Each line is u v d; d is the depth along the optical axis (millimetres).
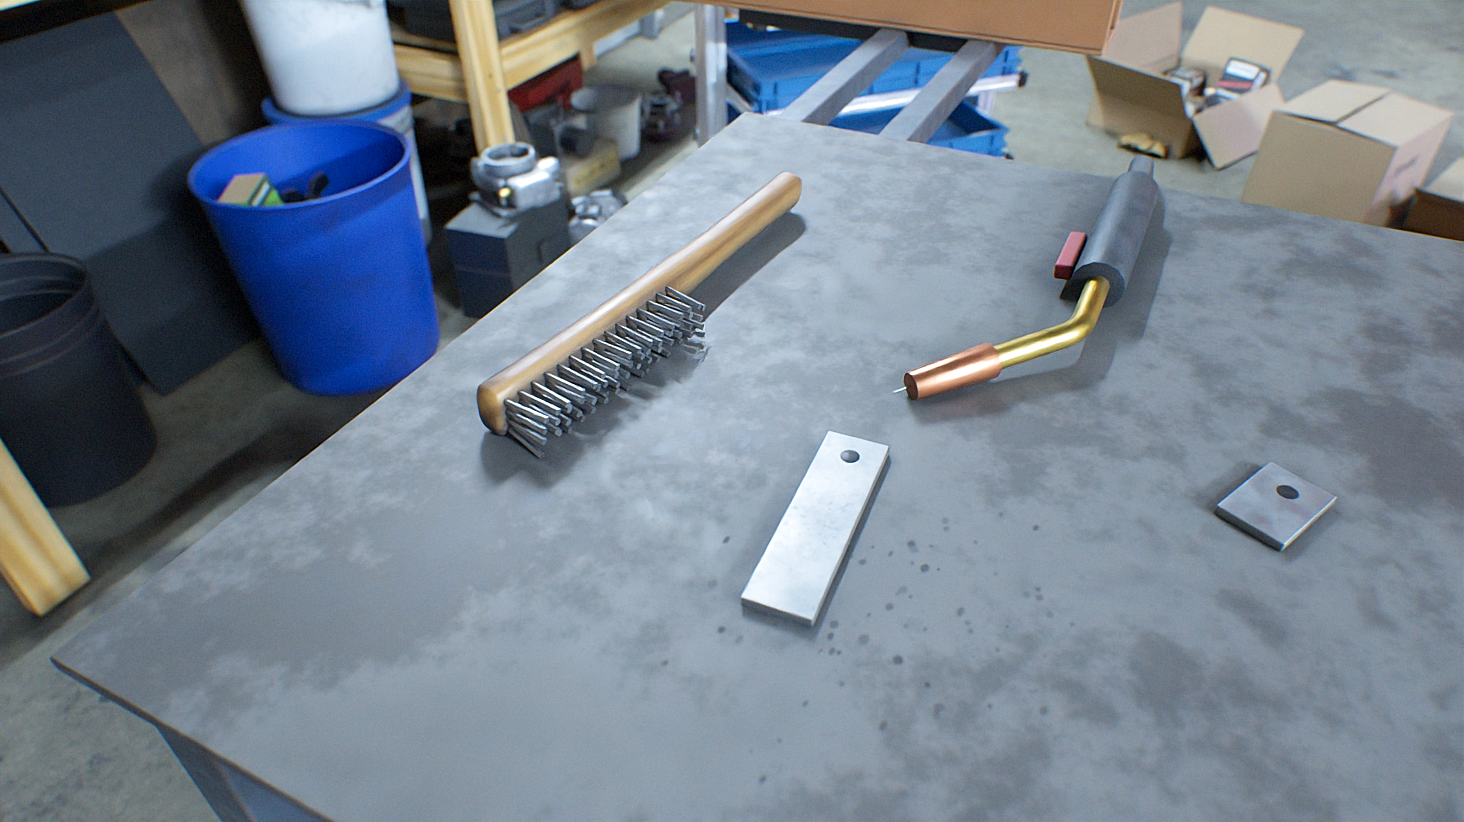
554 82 2819
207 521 1681
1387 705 338
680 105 3067
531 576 390
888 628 367
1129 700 341
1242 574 386
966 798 313
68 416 1624
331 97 1982
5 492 1413
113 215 1911
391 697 346
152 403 1948
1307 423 460
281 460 1806
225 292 2075
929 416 467
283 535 410
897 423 463
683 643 363
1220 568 389
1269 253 587
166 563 1605
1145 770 320
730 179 677
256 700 345
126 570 1594
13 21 1810
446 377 497
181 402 1949
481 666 356
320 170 2011
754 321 535
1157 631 364
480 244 2040
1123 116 2892
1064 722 334
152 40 2064
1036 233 610
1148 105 2807
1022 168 686
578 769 322
